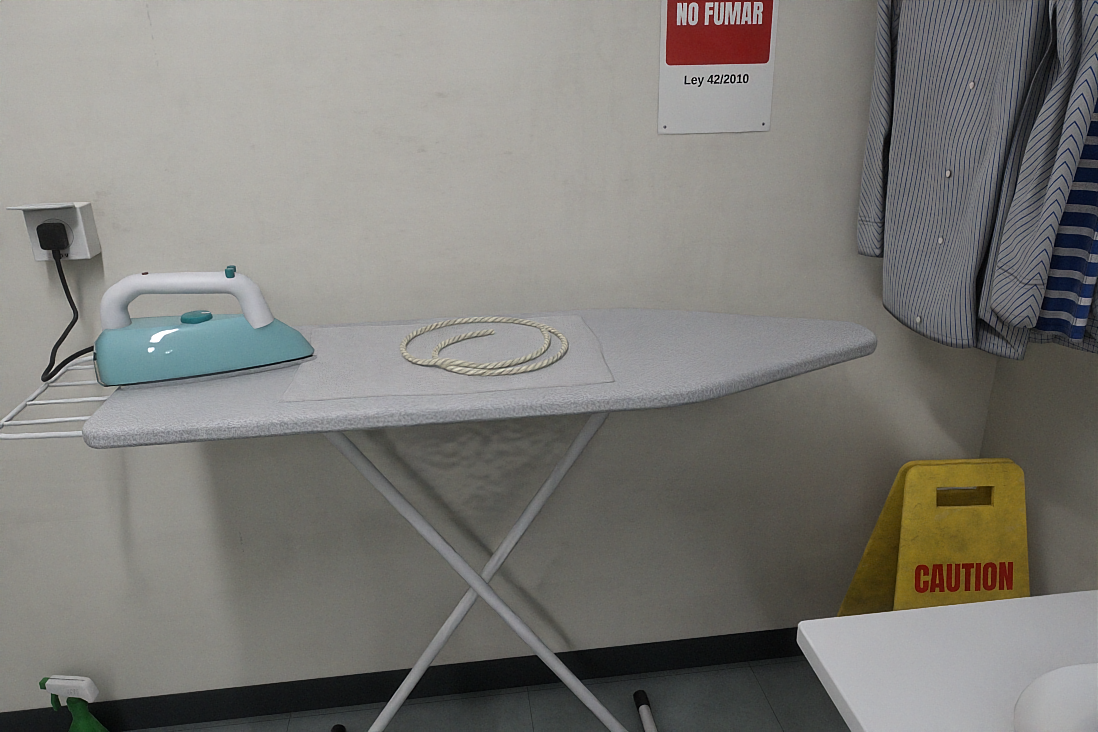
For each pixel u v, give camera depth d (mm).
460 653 1749
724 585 1781
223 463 1527
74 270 1372
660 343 1255
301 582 1637
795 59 1411
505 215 1437
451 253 1448
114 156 1320
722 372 1140
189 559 1586
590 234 1470
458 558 1310
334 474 1565
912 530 1443
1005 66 1033
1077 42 934
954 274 1172
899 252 1308
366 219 1407
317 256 1418
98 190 1334
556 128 1397
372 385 1115
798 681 1798
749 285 1545
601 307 1520
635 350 1228
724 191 1475
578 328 1325
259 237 1394
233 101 1315
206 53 1286
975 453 1749
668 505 1690
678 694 1768
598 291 1509
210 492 1544
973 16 1150
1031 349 1574
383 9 1298
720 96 1413
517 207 1435
